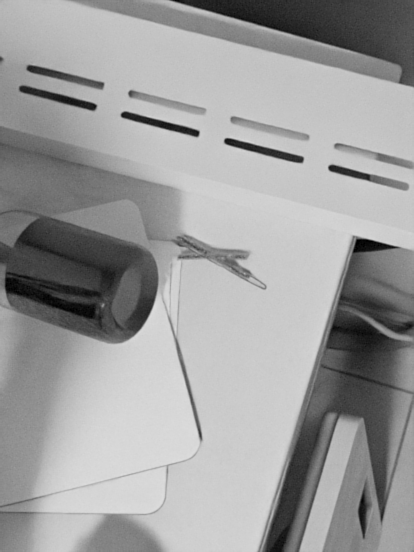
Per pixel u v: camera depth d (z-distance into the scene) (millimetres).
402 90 1035
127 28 1050
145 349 982
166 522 946
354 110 1028
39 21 1051
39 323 989
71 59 1039
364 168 1011
